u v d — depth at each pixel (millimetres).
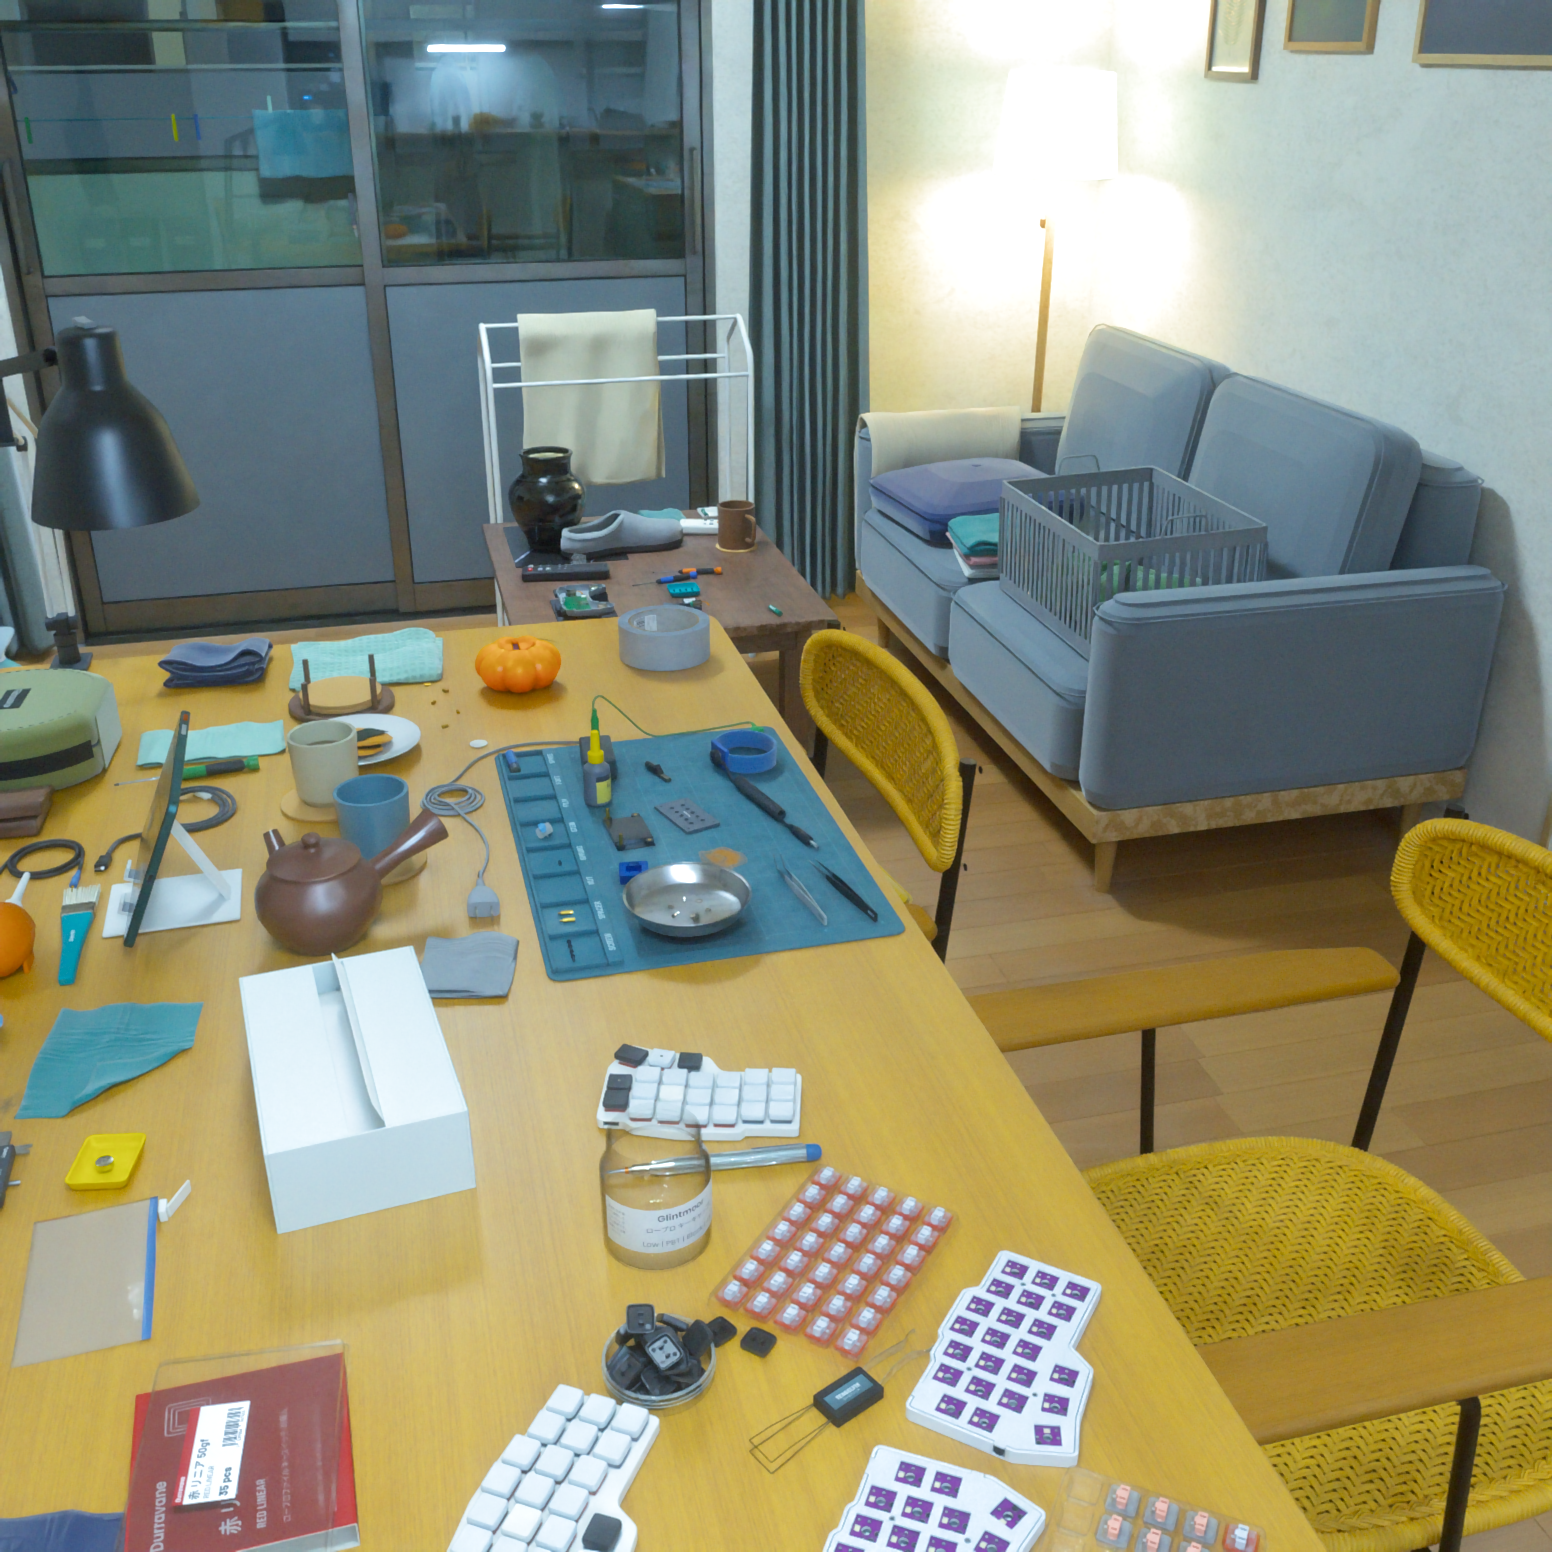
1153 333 3930
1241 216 3479
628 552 3292
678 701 1758
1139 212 3933
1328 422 2792
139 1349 881
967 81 3940
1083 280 4232
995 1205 994
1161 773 2666
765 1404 848
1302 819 3095
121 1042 1151
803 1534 773
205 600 4067
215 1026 1174
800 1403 848
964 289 4160
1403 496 2710
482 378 3709
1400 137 2918
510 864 1408
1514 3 2581
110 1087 1104
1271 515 2877
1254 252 3443
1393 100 2926
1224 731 2663
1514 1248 1985
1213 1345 1023
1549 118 2546
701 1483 800
